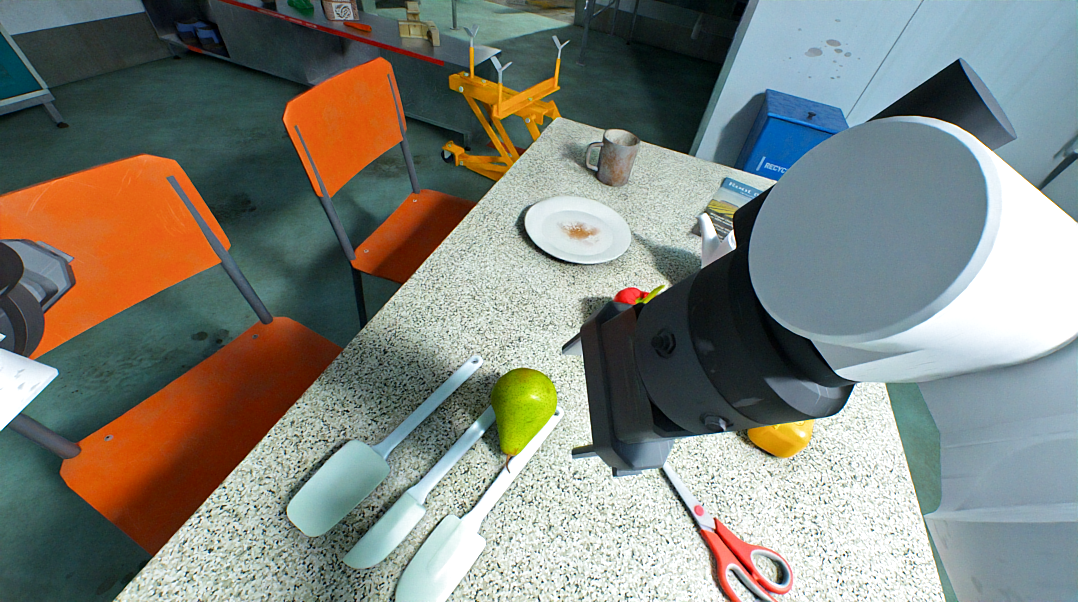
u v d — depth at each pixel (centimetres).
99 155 184.8
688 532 43.6
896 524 47.7
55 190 53.9
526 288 64.4
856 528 46.6
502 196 80.5
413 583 36.5
